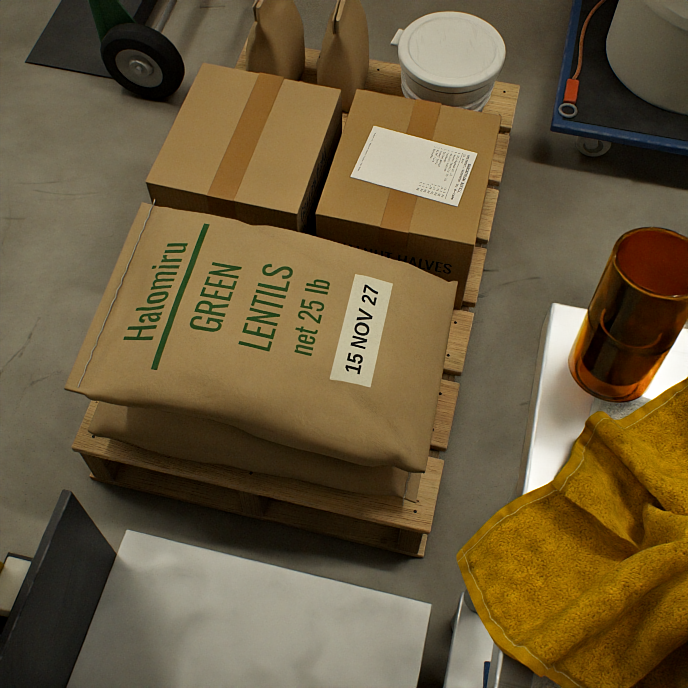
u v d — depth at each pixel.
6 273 1.828
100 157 1.985
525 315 1.783
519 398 1.690
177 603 1.352
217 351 1.281
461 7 2.238
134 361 1.292
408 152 1.541
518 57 2.150
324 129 1.568
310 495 1.439
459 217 1.472
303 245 1.412
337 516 1.555
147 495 1.589
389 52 2.157
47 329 1.761
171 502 1.583
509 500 0.959
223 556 1.388
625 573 0.560
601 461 0.644
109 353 1.313
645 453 0.627
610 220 1.904
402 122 1.577
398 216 1.472
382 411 1.280
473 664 1.256
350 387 1.283
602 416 0.638
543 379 0.691
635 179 1.961
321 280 1.361
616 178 1.962
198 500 1.568
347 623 1.338
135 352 1.300
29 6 2.231
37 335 1.754
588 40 1.984
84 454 1.494
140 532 1.555
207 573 1.375
